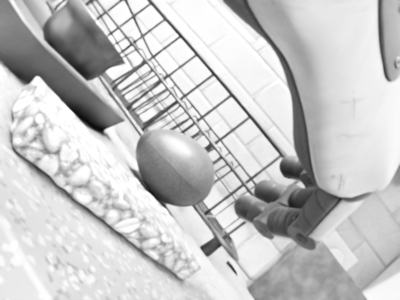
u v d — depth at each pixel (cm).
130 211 13.0
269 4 6.6
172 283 15.8
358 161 8.8
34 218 8.3
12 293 6.6
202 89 72.1
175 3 76.6
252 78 71.7
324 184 9.7
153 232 14.2
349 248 63.7
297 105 9.0
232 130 34.0
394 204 64.4
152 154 26.4
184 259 16.2
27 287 6.6
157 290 13.2
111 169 13.7
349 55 7.1
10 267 6.7
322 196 11.5
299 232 14.1
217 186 68.1
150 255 15.0
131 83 69.1
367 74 7.4
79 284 8.1
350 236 64.1
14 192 8.2
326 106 8.1
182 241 17.0
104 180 11.8
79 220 11.1
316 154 9.2
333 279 43.4
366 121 8.1
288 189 18.3
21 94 12.1
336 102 7.9
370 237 63.7
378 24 6.8
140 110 72.3
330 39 6.9
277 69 71.5
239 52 72.9
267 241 65.4
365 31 6.8
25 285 6.6
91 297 8.2
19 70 14.9
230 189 68.0
